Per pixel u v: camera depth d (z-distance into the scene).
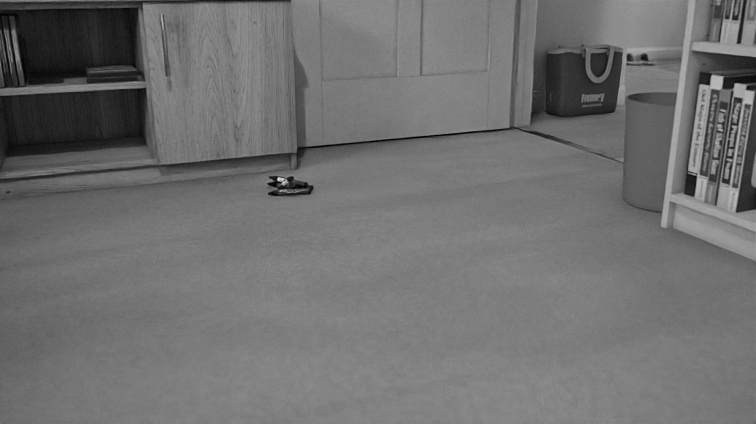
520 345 1.160
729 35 1.528
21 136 2.269
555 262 1.505
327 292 1.363
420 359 1.118
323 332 1.207
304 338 1.186
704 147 1.604
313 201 1.936
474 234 1.675
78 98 2.302
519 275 1.439
